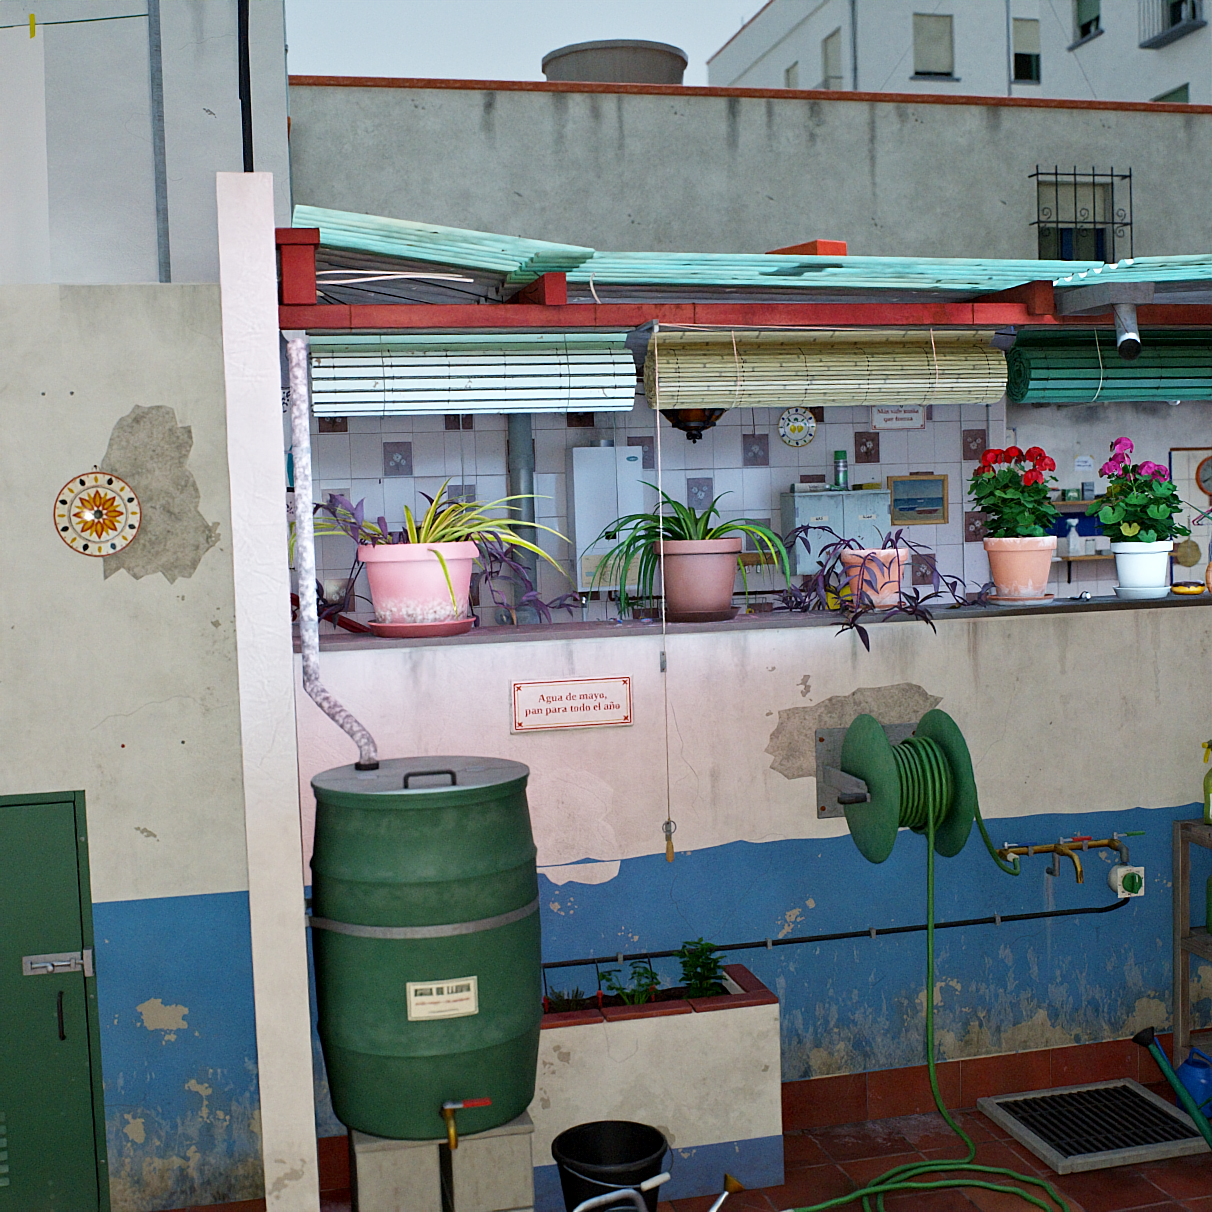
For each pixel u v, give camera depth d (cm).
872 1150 439.5
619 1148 400.6
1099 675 470.4
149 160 709.6
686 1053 411.3
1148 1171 418.7
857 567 462.2
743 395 454.7
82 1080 408.0
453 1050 353.9
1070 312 466.5
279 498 347.5
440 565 424.3
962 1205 403.1
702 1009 411.0
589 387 442.5
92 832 405.9
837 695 451.3
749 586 770.7
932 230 1066.4
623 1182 375.6
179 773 410.2
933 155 1063.7
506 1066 362.7
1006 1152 434.7
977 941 465.9
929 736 435.5
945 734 425.3
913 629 455.6
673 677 439.7
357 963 354.7
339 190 974.4
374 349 438.5
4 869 400.8
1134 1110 454.8
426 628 424.2
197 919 413.2
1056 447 1081.0
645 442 754.7
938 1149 438.8
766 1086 417.0
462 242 418.3
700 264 433.3
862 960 457.6
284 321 421.4
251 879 350.5
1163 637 474.7
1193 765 479.5
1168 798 478.1
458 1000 353.5
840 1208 404.1
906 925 460.2
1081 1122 445.8
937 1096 418.9
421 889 350.8
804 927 452.9
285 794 351.3
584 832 436.1
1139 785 475.6
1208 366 487.5
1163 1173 417.1
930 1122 457.8
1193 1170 418.1
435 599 425.5
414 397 431.8
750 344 462.9
